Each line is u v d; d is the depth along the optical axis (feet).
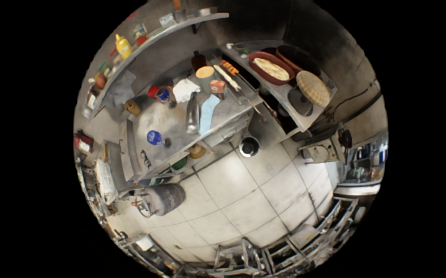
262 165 4.056
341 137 1.823
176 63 1.841
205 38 1.589
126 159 1.282
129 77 0.937
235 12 1.005
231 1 0.591
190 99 1.644
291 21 1.179
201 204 3.643
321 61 1.641
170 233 2.969
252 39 2.125
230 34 1.735
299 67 1.328
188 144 1.631
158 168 1.726
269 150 4.215
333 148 2.023
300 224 2.954
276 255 1.643
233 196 3.739
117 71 0.449
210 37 1.619
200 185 3.892
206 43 1.751
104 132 1.270
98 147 1.128
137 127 1.776
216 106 1.803
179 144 1.633
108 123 1.312
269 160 4.100
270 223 3.233
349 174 2.934
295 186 3.690
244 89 1.881
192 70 2.119
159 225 3.076
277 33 1.986
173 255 2.105
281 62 1.520
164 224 3.151
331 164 3.767
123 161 1.267
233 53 1.844
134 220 2.791
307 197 3.439
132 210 3.100
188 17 0.784
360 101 0.819
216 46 1.978
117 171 1.644
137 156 1.580
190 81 1.969
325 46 1.005
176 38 1.196
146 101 1.975
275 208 3.466
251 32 1.829
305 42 1.604
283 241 2.684
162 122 1.766
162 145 1.636
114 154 1.790
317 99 0.888
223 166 4.100
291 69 1.426
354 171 2.465
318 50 1.407
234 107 1.786
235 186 3.859
